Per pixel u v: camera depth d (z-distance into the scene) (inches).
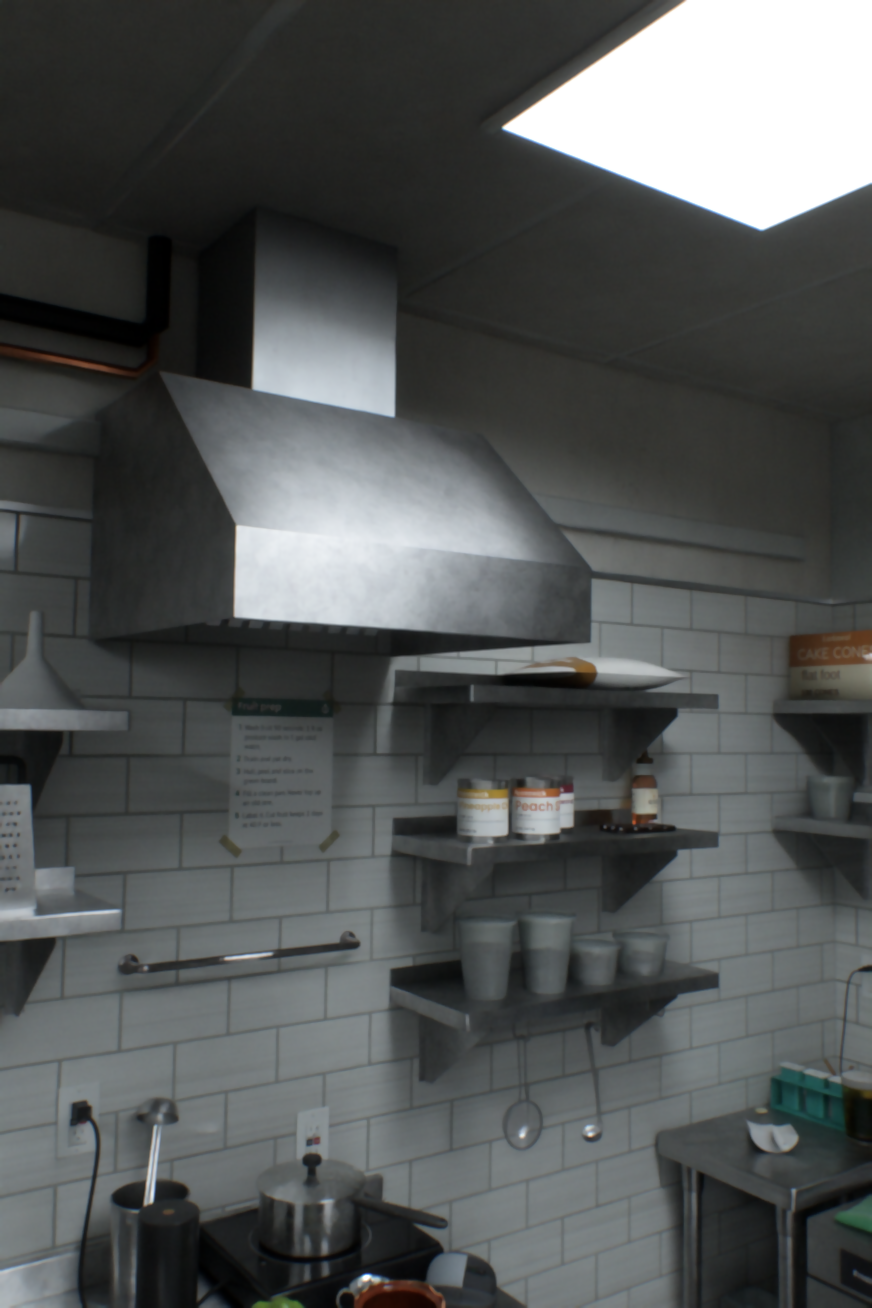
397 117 63.01
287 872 84.92
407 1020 90.35
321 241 76.63
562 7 53.14
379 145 66.10
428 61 57.64
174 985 79.63
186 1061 79.83
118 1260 71.43
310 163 68.36
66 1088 74.89
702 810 110.57
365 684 89.48
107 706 77.73
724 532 112.34
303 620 59.96
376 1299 64.19
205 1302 72.69
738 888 113.01
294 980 84.86
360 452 71.14
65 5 53.55
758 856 114.91
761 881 115.01
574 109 60.87
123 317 79.68
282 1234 73.62
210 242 79.88
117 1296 71.33
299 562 59.98
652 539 108.20
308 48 56.68
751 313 91.98
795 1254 93.89
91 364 76.09
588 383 104.59
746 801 114.24
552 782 88.13
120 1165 76.88
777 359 103.34
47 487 76.17
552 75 57.98
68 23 54.94
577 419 103.62
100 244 78.96
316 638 87.17
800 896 118.36
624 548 106.29
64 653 76.23
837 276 84.59
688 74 57.44
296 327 75.26
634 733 100.99
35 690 68.24
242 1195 81.78
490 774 96.10
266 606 58.77
